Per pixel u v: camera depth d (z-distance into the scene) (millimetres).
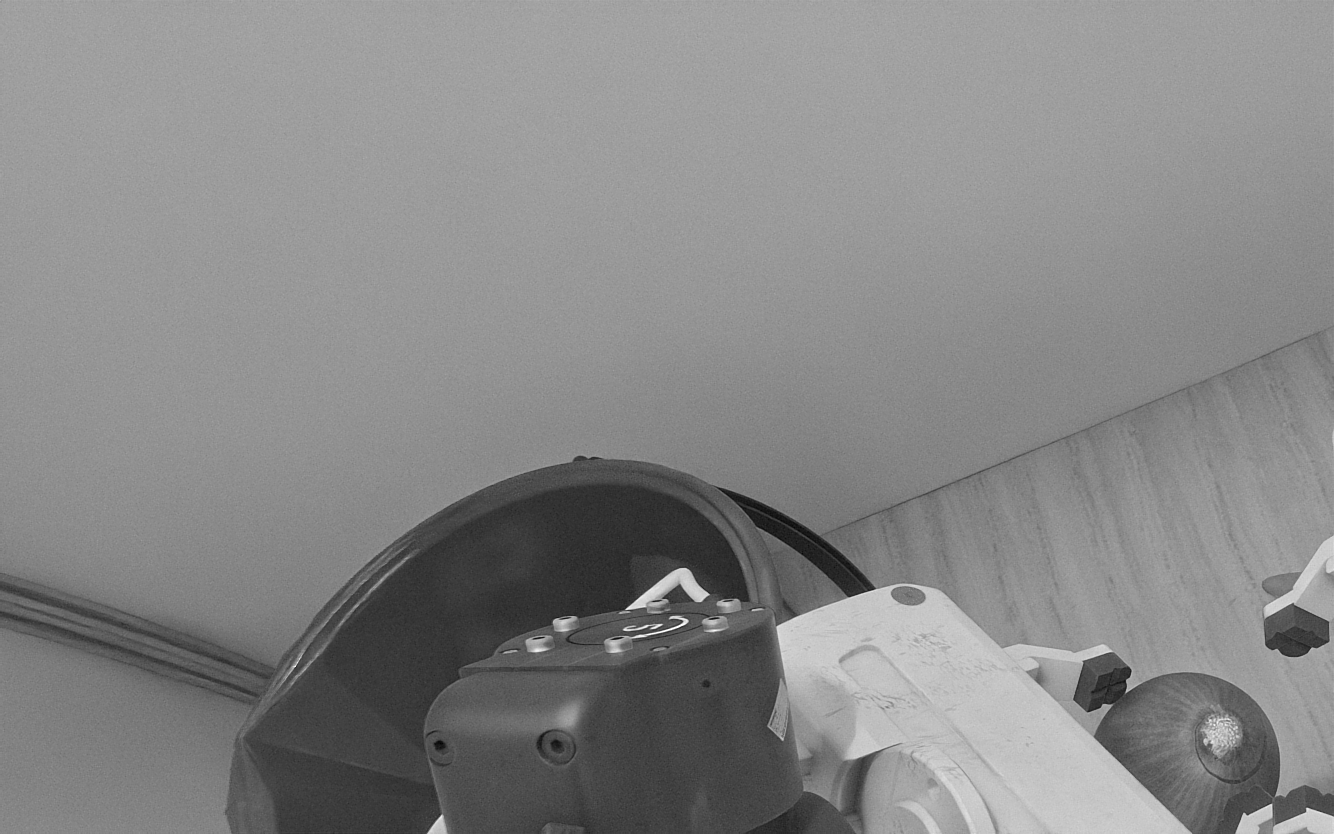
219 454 769
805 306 802
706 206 724
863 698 381
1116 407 974
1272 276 913
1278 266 907
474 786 260
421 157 658
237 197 656
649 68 653
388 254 695
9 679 804
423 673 722
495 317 742
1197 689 429
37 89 612
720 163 706
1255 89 778
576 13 623
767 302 791
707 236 740
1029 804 366
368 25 608
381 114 638
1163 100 763
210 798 866
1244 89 776
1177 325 922
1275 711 840
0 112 618
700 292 770
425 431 793
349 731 693
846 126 711
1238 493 927
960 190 768
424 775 729
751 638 290
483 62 630
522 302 739
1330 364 964
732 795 288
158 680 871
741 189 722
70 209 650
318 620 678
